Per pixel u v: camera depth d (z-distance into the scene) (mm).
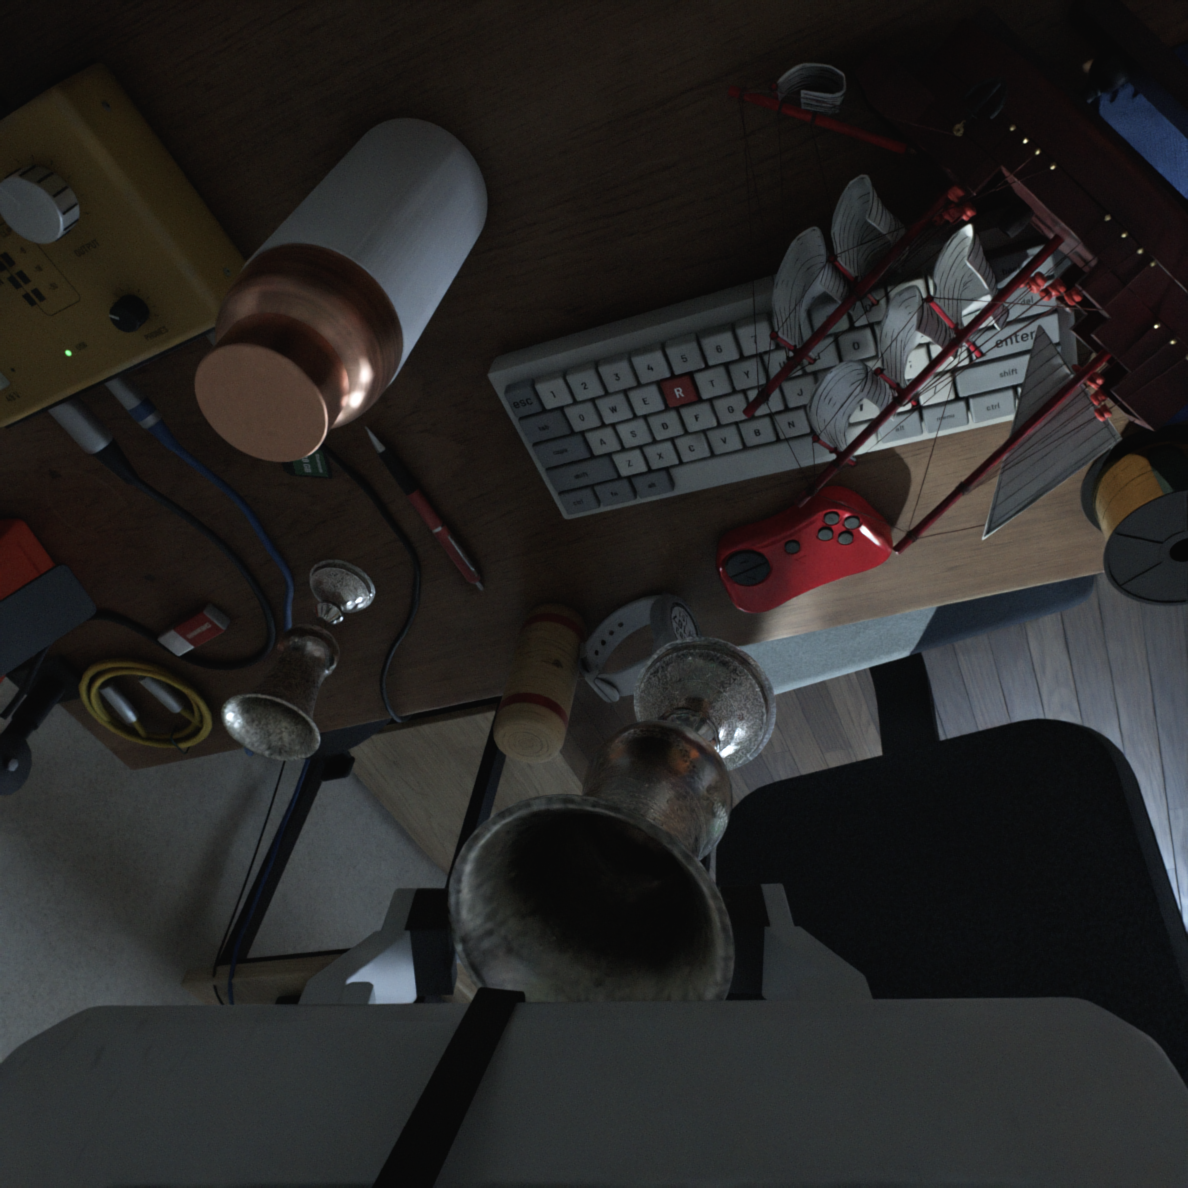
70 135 464
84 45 487
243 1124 157
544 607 688
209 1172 149
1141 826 825
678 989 212
